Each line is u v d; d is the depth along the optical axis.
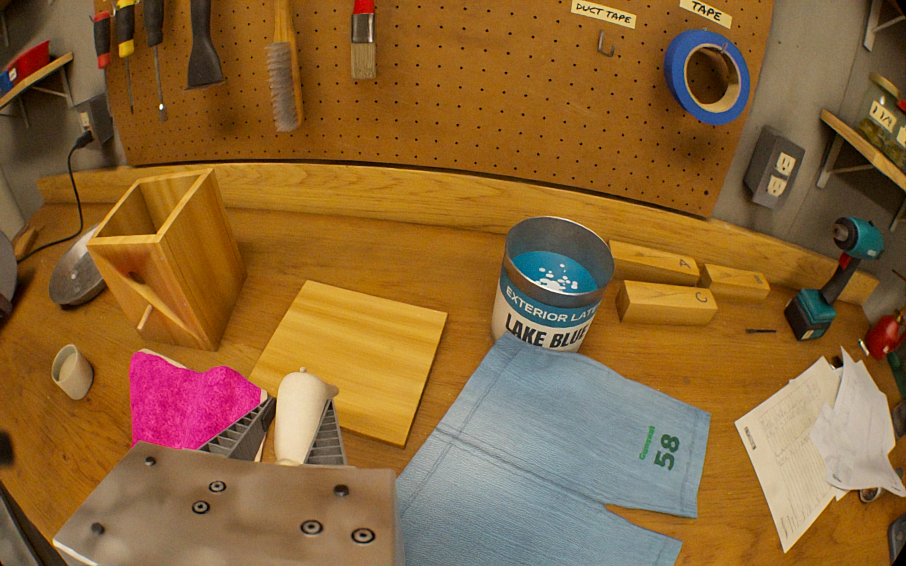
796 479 0.278
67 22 0.315
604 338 0.450
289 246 0.539
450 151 0.488
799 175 0.401
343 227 0.572
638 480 0.317
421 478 0.324
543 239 0.422
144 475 0.107
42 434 0.255
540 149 0.466
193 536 0.085
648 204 0.504
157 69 0.366
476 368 0.417
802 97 0.316
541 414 0.366
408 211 0.570
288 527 0.103
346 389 0.377
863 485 0.209
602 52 0.341
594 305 0.354
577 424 0.358
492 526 0.292
